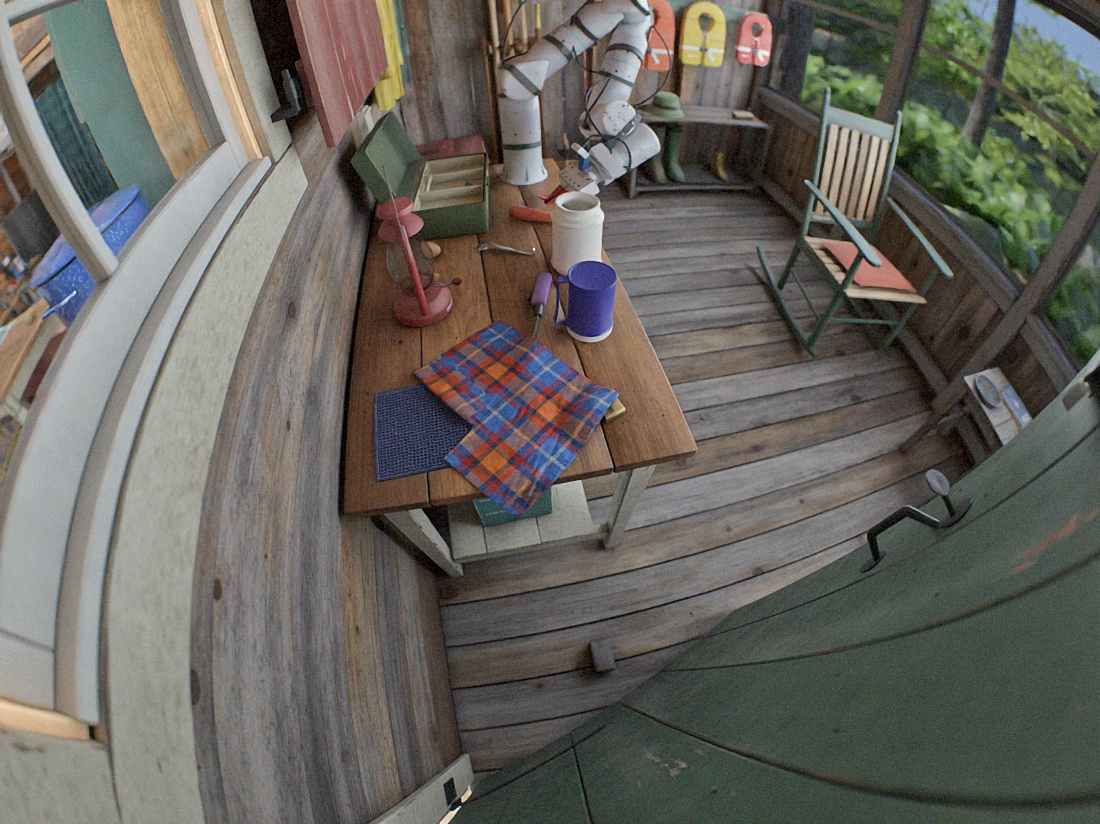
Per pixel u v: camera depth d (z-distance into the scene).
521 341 0.900
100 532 0.201
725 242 2.330
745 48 1.898
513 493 0.727
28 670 0.105
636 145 0.970
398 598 0.933
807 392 1.705
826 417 1.628
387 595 0.874
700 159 2.790
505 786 0.740
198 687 0.265
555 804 0.461
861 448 1.533
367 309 1.001
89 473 0.219
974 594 0.202
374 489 0.734
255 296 0.493
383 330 0.955
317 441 0.699
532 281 1.024
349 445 0.787
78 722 0.121
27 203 2.508
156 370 0.296
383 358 0.906
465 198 1.161
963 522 0.317
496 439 0.777
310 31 0.447
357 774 0.469
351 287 1.011
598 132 0.953
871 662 0.269
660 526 1.423
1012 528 0.209
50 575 0.158
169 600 0.253
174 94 0.383
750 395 1.708
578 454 0.759
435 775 0.774
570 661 1.191
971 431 1.385
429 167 1.285
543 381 0.848
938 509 0.421
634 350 0.888
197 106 0.390
